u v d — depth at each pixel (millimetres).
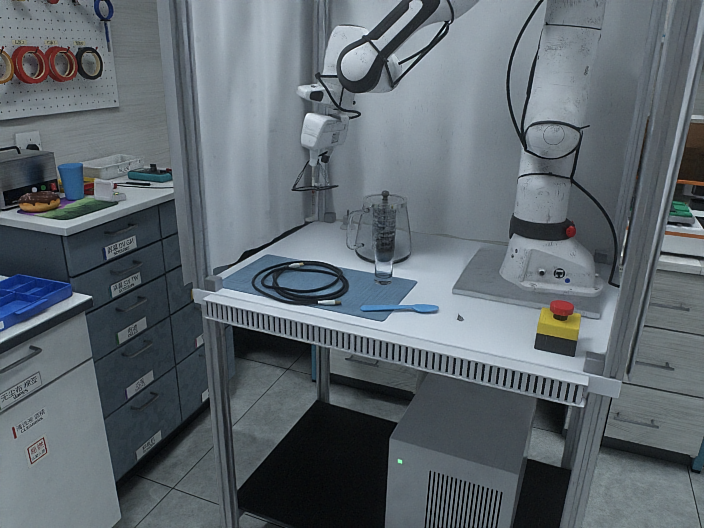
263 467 1576
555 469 1586
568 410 1983
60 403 1310
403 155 1564
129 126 2133
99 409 1434
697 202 1877
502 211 1506
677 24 704
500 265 1322
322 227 1625
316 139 1234
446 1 1081
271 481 1525
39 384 1244
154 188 1777
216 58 1160
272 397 2289
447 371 975
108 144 2049
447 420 1332
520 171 1199
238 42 1239
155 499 1751
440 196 1552
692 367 1773
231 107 1257
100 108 1988
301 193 1611
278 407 2225
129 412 1707
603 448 2019
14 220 1435
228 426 1338
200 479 1840
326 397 1882
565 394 899
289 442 1680
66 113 1856
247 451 1975
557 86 1054
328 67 1246
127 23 2043
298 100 1507
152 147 2269
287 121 1486
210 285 1175
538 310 1123
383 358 1017
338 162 1650
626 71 1280
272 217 1497
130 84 2104
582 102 1059
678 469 1916
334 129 1324
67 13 1782
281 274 1274
